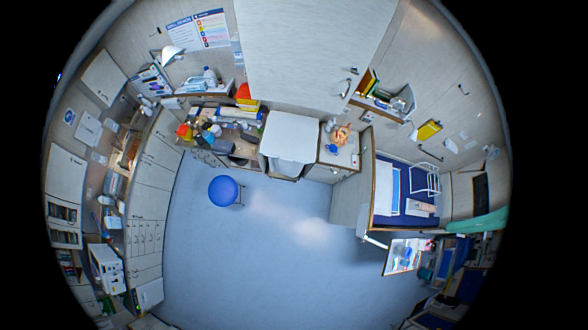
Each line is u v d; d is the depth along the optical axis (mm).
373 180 1019
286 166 1427
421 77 479
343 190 1596
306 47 375
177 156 1906
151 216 1451
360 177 1246
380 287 1530
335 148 1161
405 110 661
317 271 1683
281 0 213
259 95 672
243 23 304
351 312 1438
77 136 405
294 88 586
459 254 912
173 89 1119
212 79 879
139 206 1233
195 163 2077
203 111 1365
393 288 1487
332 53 371
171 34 512
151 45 545
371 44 278
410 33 269
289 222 1868
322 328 1375
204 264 1695
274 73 522
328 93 565
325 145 1213
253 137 1230
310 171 1574
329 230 1832
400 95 695
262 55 439
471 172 727
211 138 1160
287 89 601
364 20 206
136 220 1170
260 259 1738
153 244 1449
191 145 1281
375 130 1208
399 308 1303
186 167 2062
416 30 223
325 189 1975
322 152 1256
